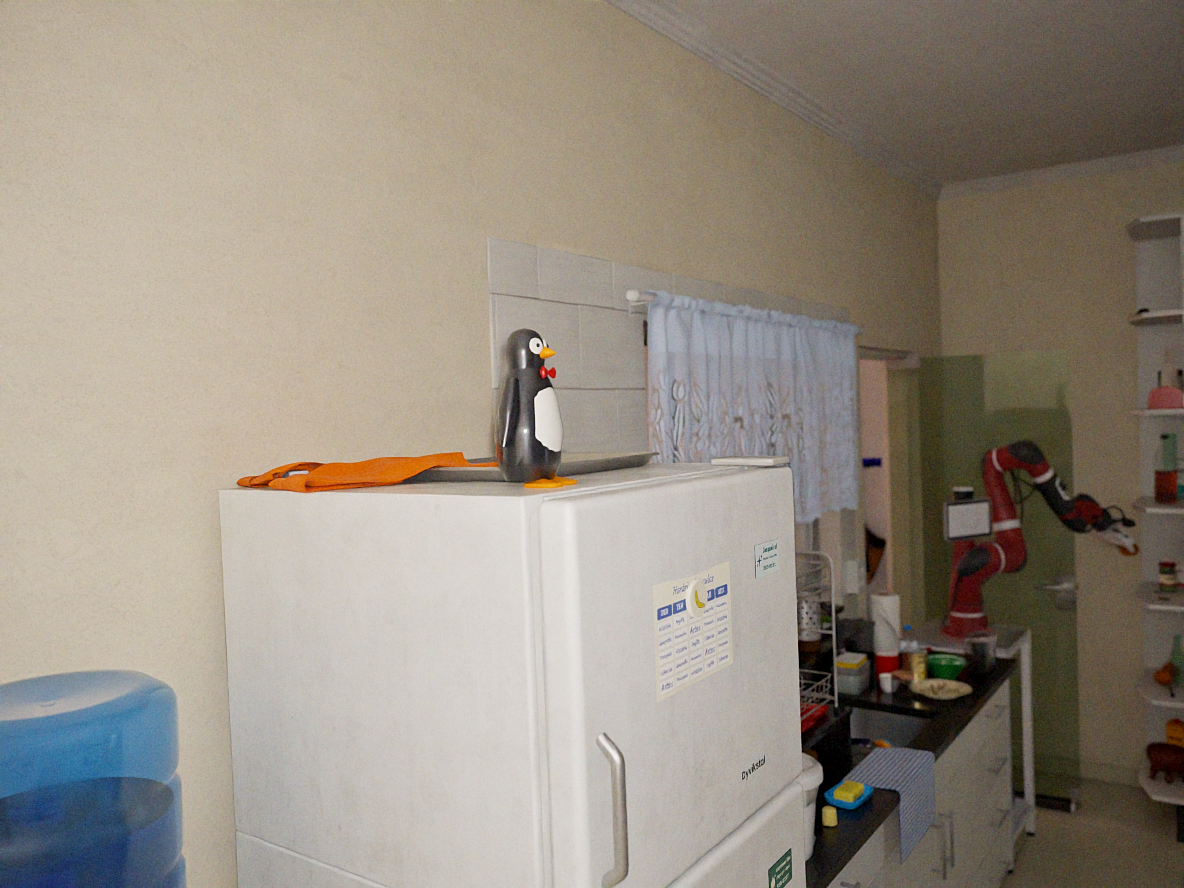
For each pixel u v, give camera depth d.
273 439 1.550
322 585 1.287
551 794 1.069
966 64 3.074
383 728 1.227
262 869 1.396
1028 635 3.928
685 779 1.231
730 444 2.773
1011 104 3.507
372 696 1.237
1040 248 4.571
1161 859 3.722
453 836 1.161
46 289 1.262
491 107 2.008
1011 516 3.889
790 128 3.311
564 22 2.227
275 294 1.557
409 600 1.188
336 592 1.270
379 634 1.224
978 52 2.973
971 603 3.832
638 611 1.145
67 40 1.290
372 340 1.727
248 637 1.391
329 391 1.645
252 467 1.517
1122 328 4.384
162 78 1.402
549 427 1.208
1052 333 4.557
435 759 1.174
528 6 2.117
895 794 2.278
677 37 2.641
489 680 1.115
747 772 1.380
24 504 1.235
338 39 1.674
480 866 1.137
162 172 1.399
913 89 3.298
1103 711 4.500
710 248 2.808
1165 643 4.322
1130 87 3.366
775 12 2.615
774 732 1.458
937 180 4.648
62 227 1.280
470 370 1.941
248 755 1.404
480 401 1.965
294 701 1.334
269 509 1.348
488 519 1.105
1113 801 4.272
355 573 1.246
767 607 1.445
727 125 2.912
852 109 3.495
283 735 1.352
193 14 1.444
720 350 2.673
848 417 3.502
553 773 1.064
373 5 1.742
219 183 1.476
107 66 1.334
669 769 1.199
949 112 3.575
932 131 3.816
